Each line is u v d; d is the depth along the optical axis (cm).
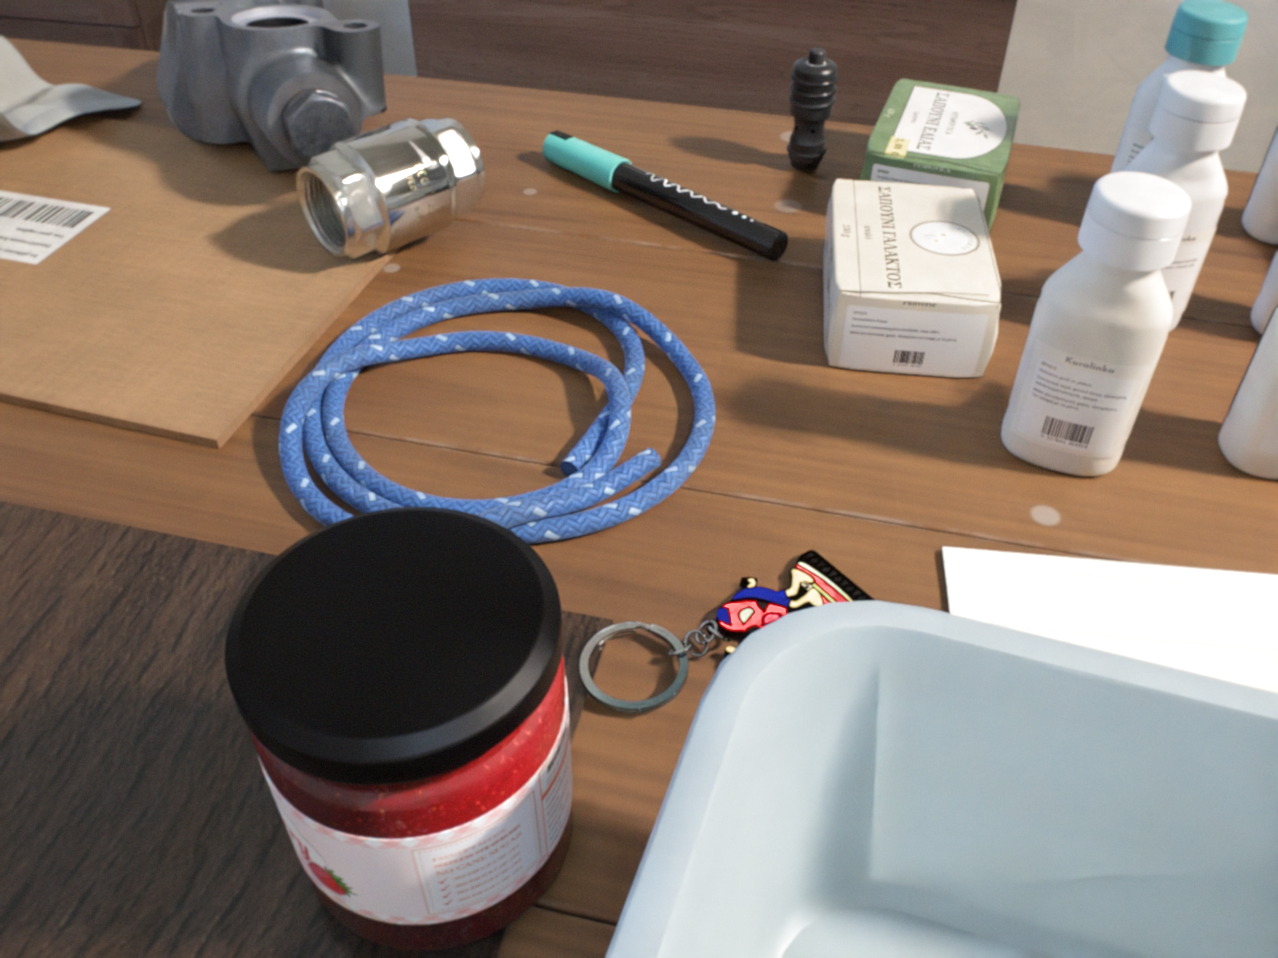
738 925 21.7
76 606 31.8
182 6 49.8
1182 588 33.0
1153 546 34.4
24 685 29.7
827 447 37.8
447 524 23.2
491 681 20.1
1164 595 32.8
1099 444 35.6
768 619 31.6
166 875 25.6
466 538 22.9
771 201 50.9
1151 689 20.4
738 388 40.3
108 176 51.4
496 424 38.6
